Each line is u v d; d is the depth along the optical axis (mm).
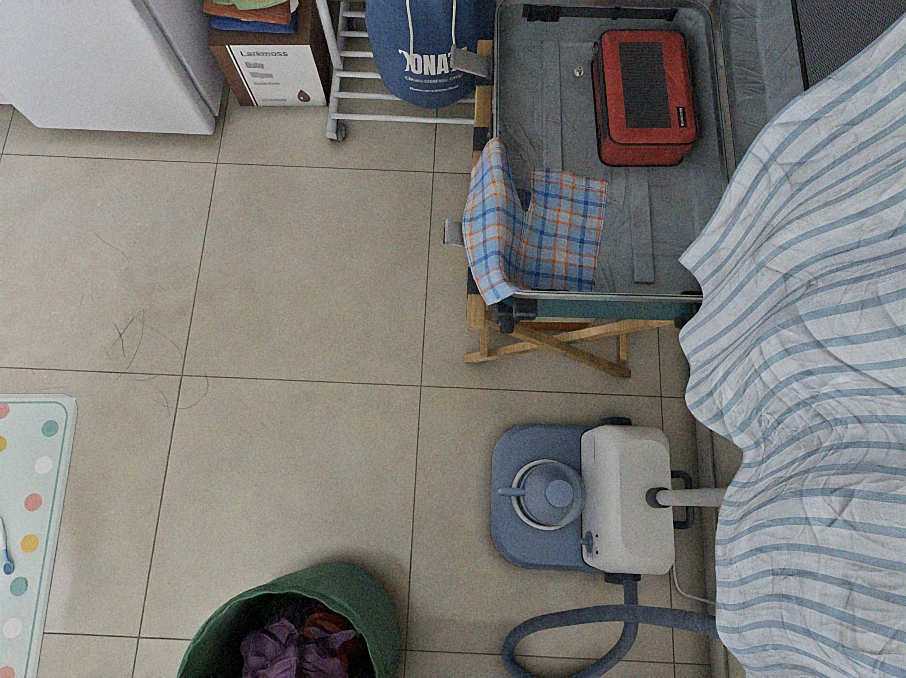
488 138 1013
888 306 233
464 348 1519
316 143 1672
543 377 1500
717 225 409
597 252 1019
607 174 1060
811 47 876
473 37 1379
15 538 1392
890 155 249
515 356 1514
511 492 1194
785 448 348
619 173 1061
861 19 790
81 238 1593
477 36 1388
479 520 1409
